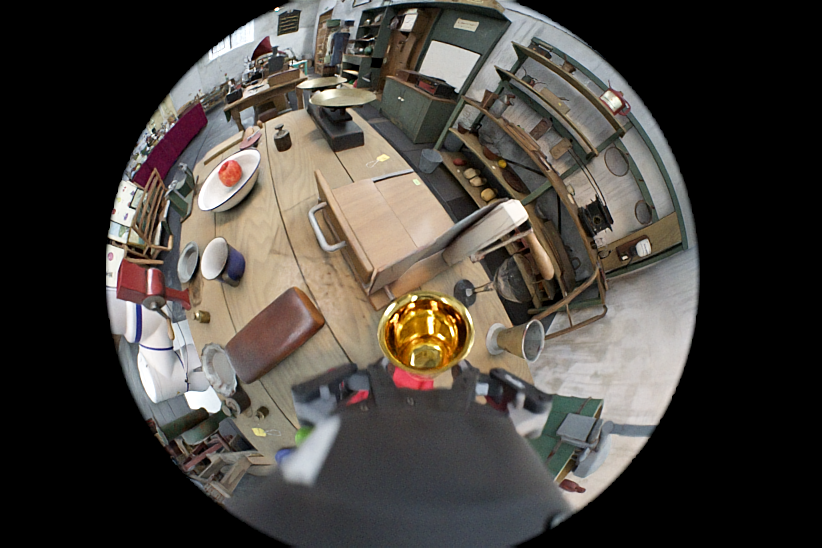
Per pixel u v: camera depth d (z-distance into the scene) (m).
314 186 0.340
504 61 0.420
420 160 1.370
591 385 0.346
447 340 0.211
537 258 0.163
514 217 0.145
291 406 0.217
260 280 0.263
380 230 0.295
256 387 0.204
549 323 1.084
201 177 0.237
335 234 0.291
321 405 0.064
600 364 0.384
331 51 1.068
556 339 0.864
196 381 0.187
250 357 0.172
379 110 1.588
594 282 0.867
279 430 0.187
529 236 0.164
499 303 0.387
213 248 0.193
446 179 1.516
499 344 0.322
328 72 1.893
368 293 0.263
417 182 0.370
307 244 0.306
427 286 0.348
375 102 1.583
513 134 0.725
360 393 0.254
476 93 0.909
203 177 0.241
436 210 0.362
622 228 0.496
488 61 0.515
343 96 0.284
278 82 0.456
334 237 0.304
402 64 1.008
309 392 0.064
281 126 0.266
